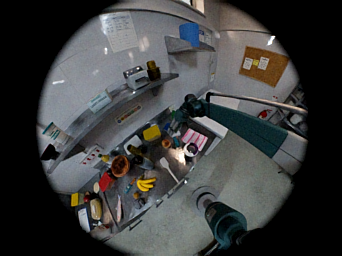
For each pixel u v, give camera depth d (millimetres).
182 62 707
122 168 518
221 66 1195
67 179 295
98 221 222
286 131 53
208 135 736
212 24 513
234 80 1186
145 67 503
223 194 849
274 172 689
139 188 468
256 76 771
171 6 210
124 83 469
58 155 148
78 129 255
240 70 943
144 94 653
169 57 575
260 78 731
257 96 965
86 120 295
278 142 68
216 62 1186
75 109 278
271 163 827
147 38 348
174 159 637
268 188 578
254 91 968
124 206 379
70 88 203
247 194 699
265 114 904
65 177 277
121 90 472
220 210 347
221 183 982
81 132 228
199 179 1120
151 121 884
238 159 1164
